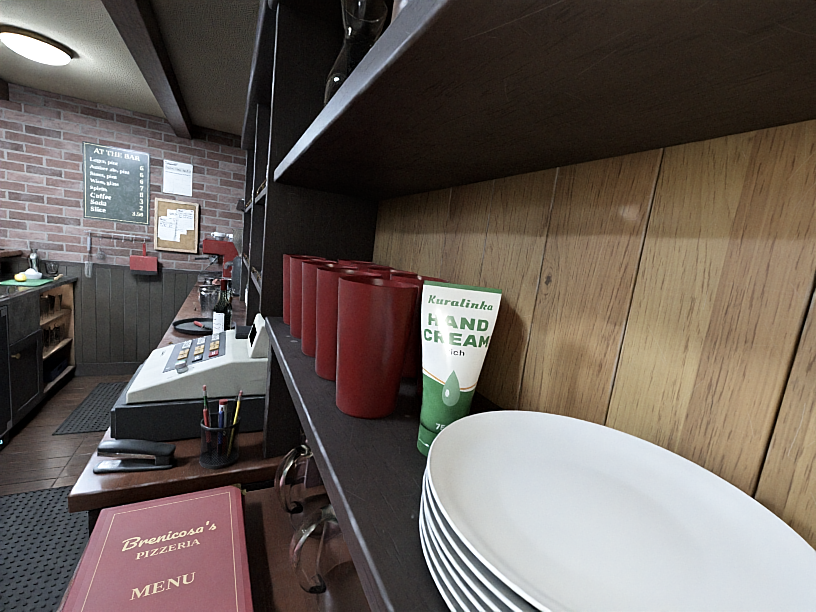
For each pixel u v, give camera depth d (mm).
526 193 390
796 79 163
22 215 2899
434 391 283
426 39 166
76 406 2748
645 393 272
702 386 240
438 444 216
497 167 378
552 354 350
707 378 238
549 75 185
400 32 179
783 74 160
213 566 554
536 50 165
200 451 826
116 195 3125
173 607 488
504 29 153
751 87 174
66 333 3139
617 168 299
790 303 204
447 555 151
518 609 124
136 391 849
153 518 629
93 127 2987
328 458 274
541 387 361
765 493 211
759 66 157
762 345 214
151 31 1548
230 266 3140
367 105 253
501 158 343
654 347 268
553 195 358
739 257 225
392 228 704
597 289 311
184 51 1899
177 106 2399
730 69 161
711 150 241
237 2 1437
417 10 163
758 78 166
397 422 344
